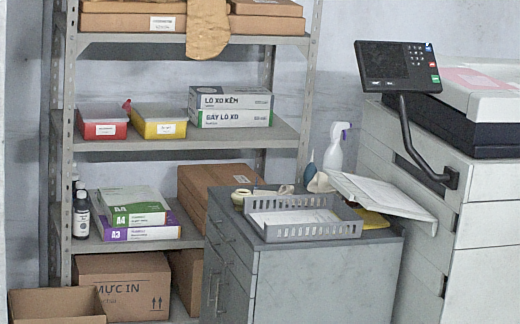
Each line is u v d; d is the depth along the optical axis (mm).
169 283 3483
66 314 3321
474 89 2771
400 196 3002
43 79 3557
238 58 3801
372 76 2660
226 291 3149
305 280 2954
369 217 3141
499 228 2808
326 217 3100
